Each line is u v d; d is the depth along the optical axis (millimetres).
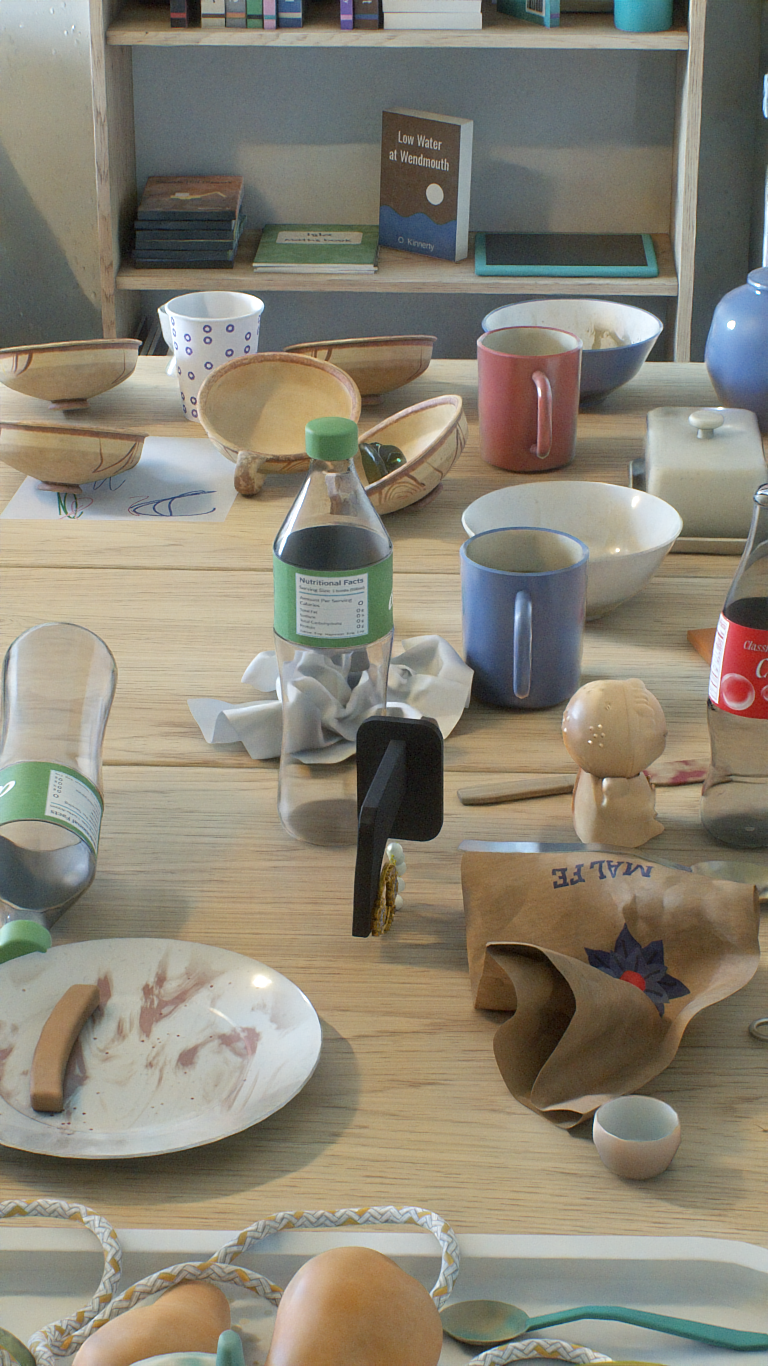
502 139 3906
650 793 1579
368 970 1457
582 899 1427
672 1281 1188
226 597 1914
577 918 1427
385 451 2066
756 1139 1315
